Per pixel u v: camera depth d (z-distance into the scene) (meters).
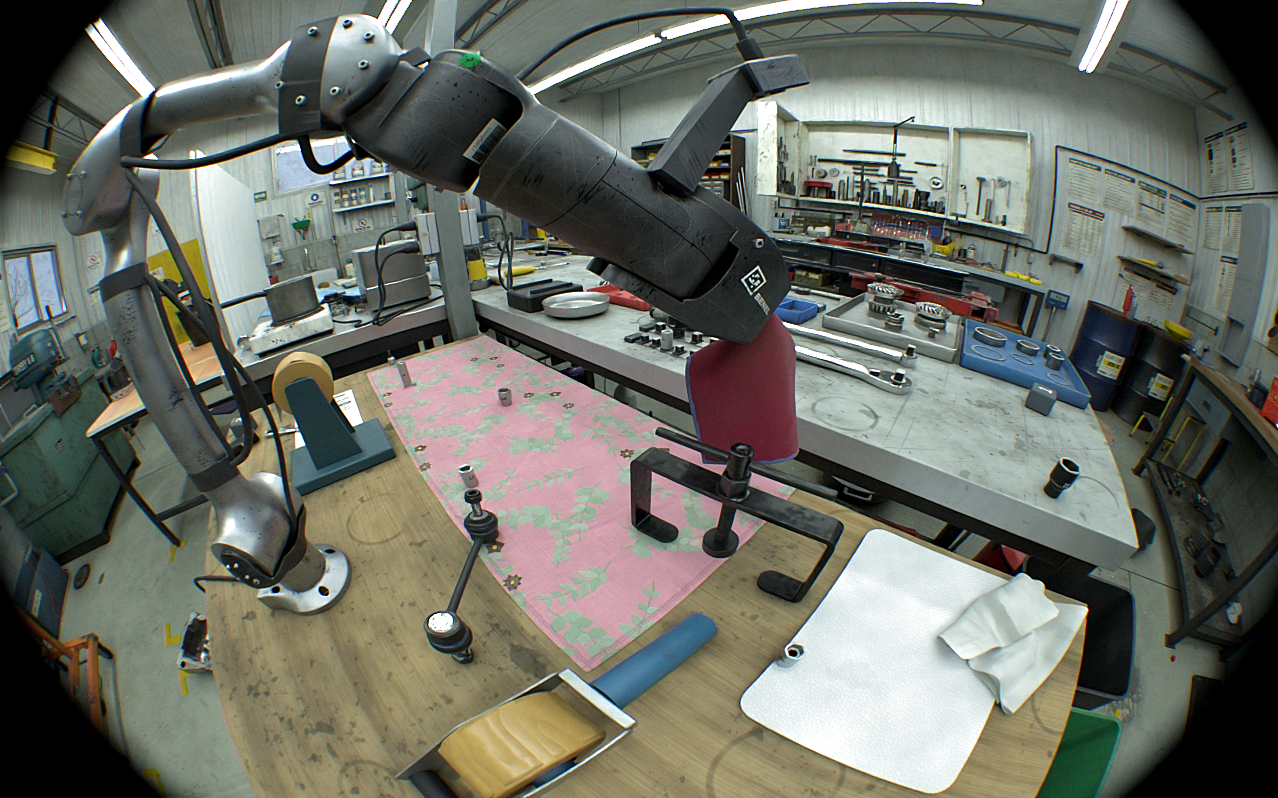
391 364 0.783
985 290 2.131
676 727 0.179
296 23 0.940
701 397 0.316
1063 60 0.867
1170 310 1.114
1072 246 1.772
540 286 0.872
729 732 0.171
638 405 2.076
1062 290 1.994
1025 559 0.436
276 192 2.440
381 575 0.296
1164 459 0.890
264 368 0.632
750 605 0.286
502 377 0.726
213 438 0.180
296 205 2.664
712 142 0.168
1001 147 1.756
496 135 0.147
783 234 3.171
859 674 0.198
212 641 0.140
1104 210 1.388
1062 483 0.219
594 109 4.640
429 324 0.940
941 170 2.357
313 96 0.091
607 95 4.528
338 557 0.292
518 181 0.155
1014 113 1.599
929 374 0.501
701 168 0.174
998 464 0.295
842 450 0.384
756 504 0.270
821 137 3.004
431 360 0.816
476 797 0.103
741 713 0.187
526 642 0.251
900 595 0.264
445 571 0.315
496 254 1.958
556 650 0.246
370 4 0.700
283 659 0.167
